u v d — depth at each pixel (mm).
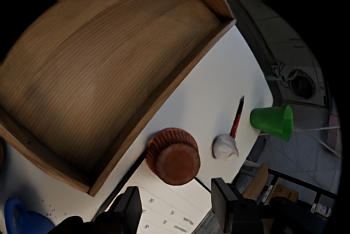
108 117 215
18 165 171
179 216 322
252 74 349
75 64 176
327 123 1140
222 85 306
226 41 289
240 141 368
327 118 1157
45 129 178
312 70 1046
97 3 155
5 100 135
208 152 324
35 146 151
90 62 184
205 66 278
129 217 87
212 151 329
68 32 154
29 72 145
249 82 347
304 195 1080
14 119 149
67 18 144
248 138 383
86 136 207
